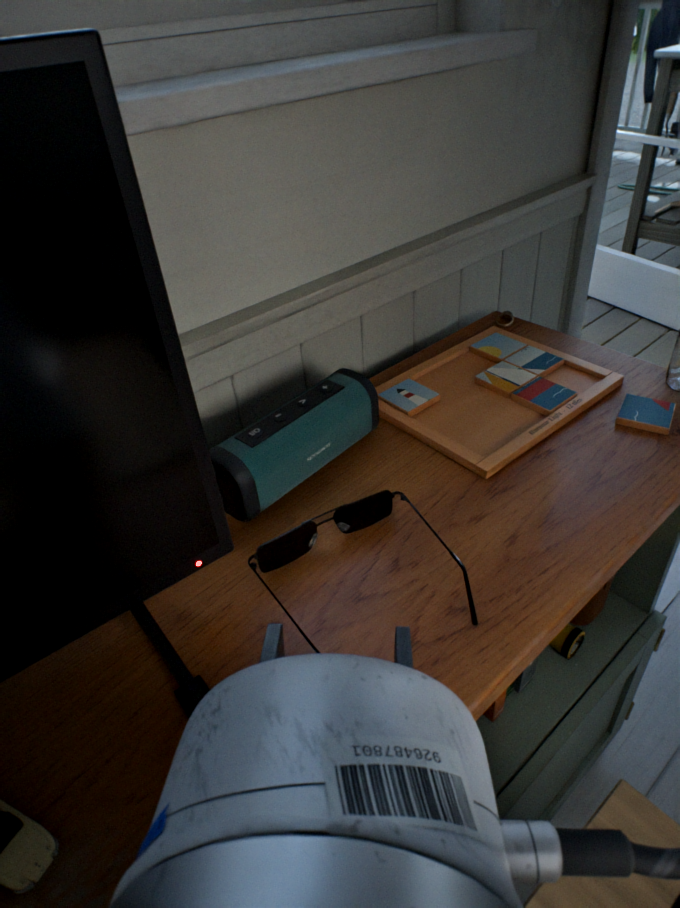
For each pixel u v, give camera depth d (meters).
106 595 0.402
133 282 0.319
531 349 0.730
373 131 0.638
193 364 0.594
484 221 0.786
